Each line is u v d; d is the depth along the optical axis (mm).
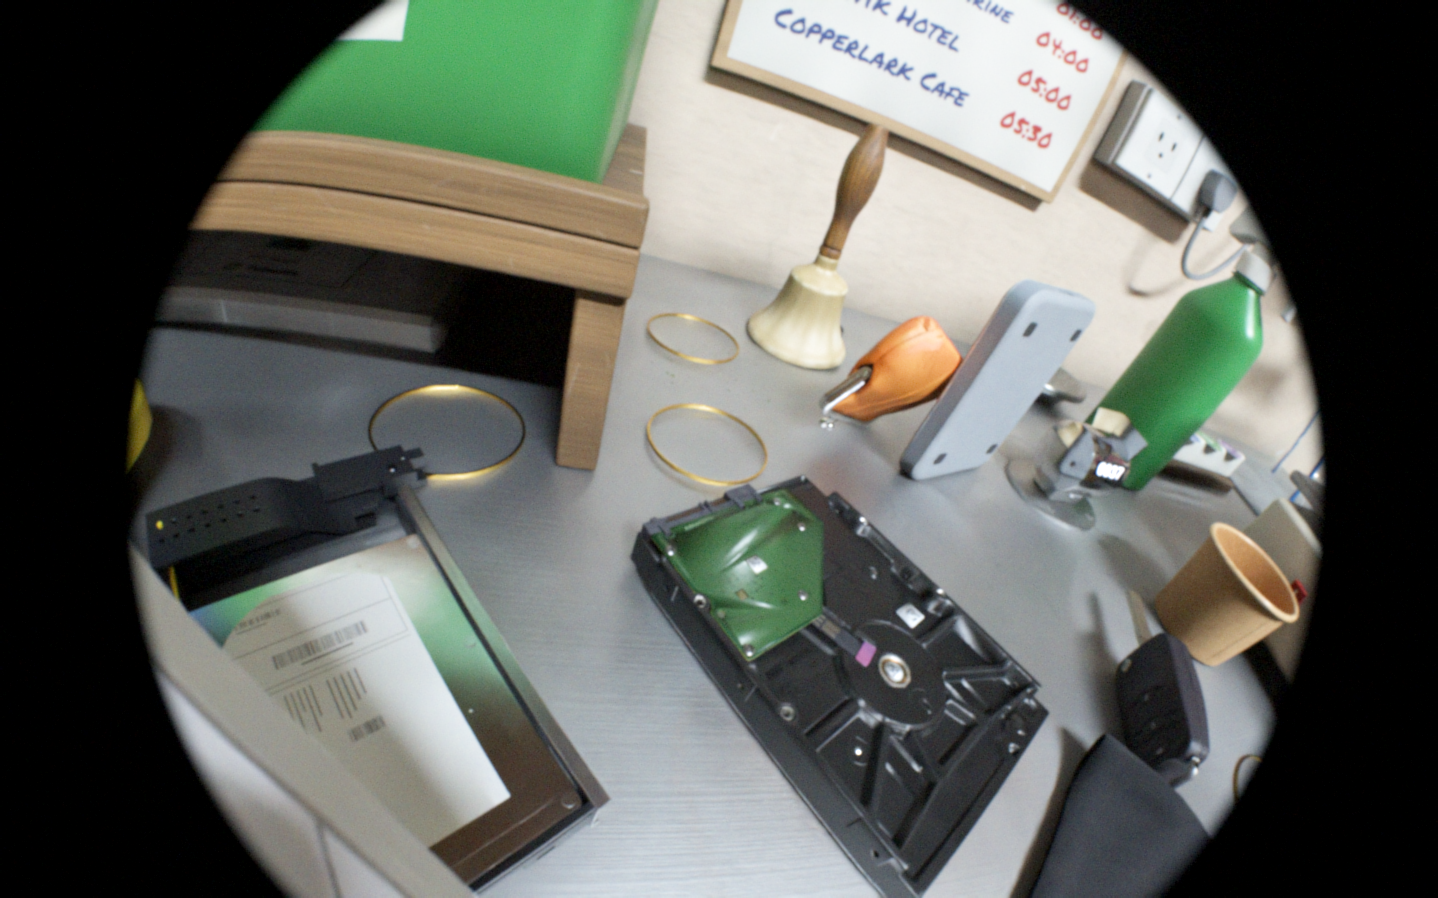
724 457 272
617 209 155
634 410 279
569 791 121
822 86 375
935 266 503
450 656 136
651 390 299
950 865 150
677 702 167
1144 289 538
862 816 134
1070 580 285
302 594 134
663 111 389
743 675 158
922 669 182
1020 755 169
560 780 123
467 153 159
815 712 160
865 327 494
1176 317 357
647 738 155
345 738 113
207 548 126
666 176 424
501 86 146
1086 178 449
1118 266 516
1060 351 282
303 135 129
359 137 137
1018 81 377
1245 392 663
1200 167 405
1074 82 376
